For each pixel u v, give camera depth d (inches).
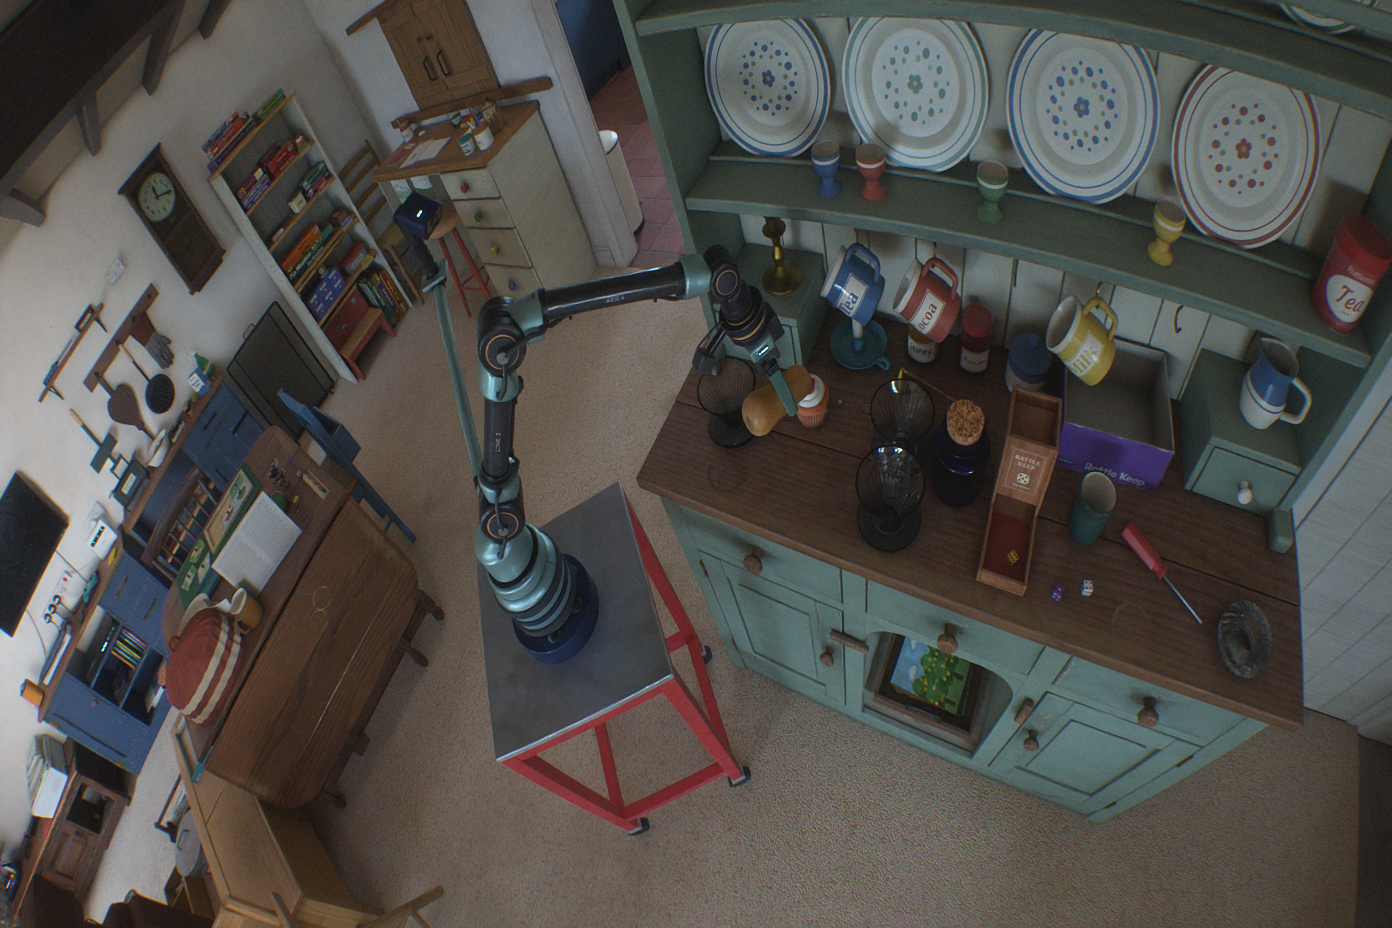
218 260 107.03
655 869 58.23
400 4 97.26
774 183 35.70
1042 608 27.85
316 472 71.64
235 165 108.30
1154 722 24.46
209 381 106.16
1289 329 16.63
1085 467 30.38
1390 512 19.31
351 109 132.99
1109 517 26.47
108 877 78.65
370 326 137.73
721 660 69.78
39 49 24.59
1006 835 46.46
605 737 60.90
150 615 95.56
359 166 139.65
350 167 135.72
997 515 31.68
